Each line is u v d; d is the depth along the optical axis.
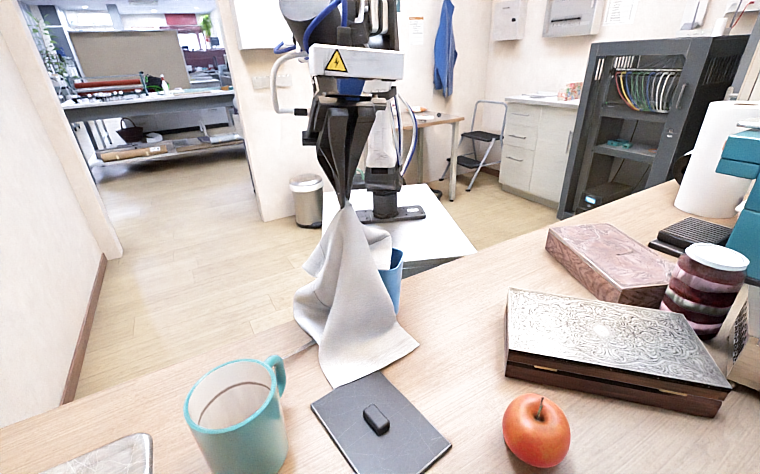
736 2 1.955
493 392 0.417
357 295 0.449
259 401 0.381
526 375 0.425
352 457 0.352
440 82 3.296
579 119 2.324
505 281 0.612
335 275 0.482
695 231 0.667
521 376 0.428
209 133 6.959
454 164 3.123
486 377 0.437
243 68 2.560
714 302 0.437
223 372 0.355
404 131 3.413
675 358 0.391
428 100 3.412
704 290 0.437
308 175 2.888
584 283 0.586
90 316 1.971
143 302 2.123
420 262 0.727
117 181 4.369
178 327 1.908
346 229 0.438
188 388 0.443
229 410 0.373
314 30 0.366
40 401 1.305
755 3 1.896
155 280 2.332
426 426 0.377
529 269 0.641
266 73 2.644
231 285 2.239
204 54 13.999
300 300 0.543
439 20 3.156
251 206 3.418
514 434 0.327
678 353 0.396
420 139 3.453
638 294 0.511
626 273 0.535
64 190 2.182
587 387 0.407
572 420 0.382
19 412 1.173
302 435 0.381
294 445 0.372
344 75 0.338
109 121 9.143
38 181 1.847
